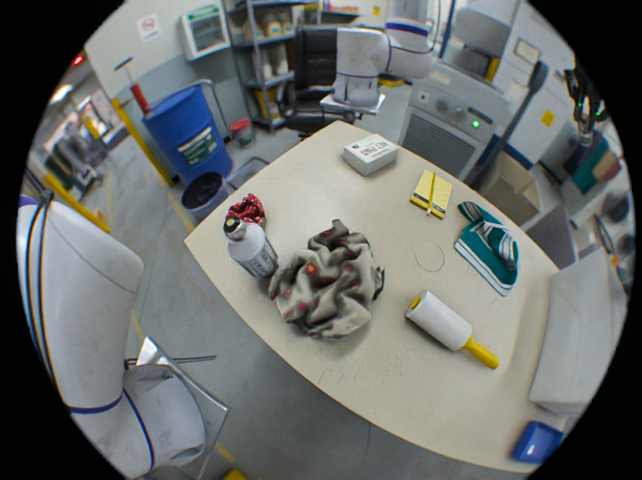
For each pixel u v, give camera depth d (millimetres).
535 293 269
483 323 258
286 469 583
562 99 453
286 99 2203
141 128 998
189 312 1058
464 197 398
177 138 1023
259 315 282
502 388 188
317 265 268
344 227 298
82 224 70
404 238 344
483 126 881
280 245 340
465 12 560
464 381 213
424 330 264
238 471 529
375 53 413
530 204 906
